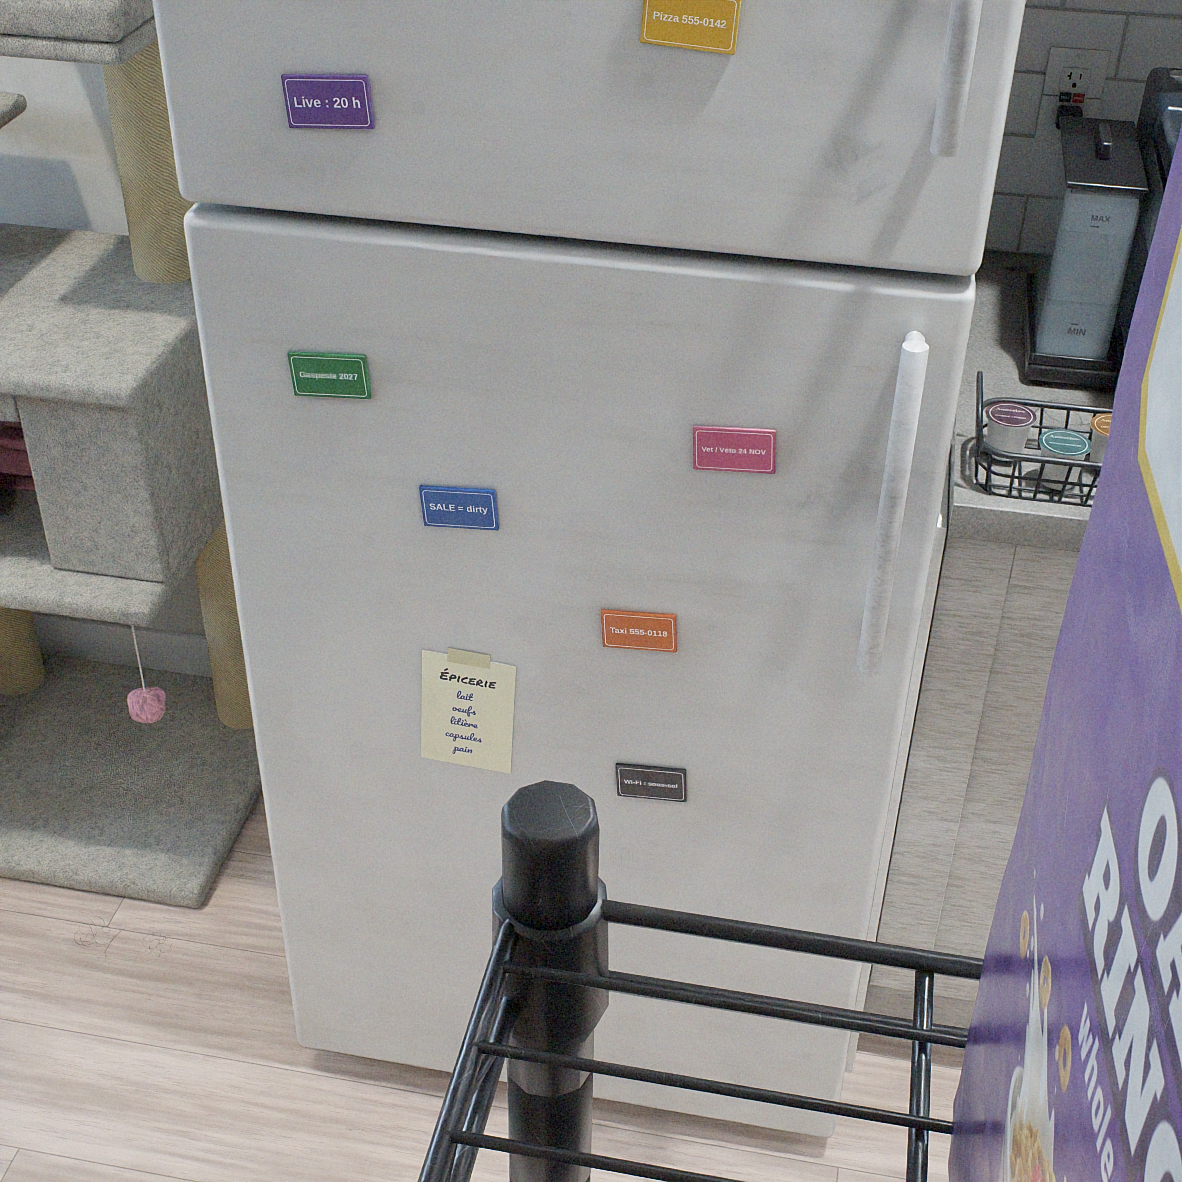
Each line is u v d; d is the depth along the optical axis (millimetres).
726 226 1355
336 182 1401
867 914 1788
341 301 1467
